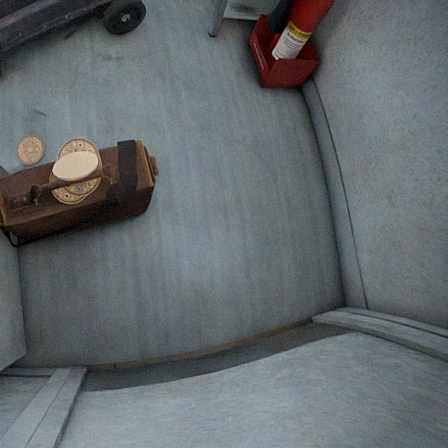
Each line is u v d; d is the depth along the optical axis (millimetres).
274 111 1163
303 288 1003
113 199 795
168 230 1073
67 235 1079
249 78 1199
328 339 730
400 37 724
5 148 1156
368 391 464
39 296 1035
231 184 1101
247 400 510
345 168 966
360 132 867
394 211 771
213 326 993
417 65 695
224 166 1117
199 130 1150
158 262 1050
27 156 1140
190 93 1185
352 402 436
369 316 819
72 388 727
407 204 736
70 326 1010
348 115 914
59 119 1175
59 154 784
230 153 1127
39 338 1002
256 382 589
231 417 458
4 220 784
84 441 454
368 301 880
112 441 447
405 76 716
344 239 985
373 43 784
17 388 757
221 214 1078
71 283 1042
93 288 1037
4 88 1215
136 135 1151
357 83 851
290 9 857
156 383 750
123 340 995
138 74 1209
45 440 428
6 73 1232
